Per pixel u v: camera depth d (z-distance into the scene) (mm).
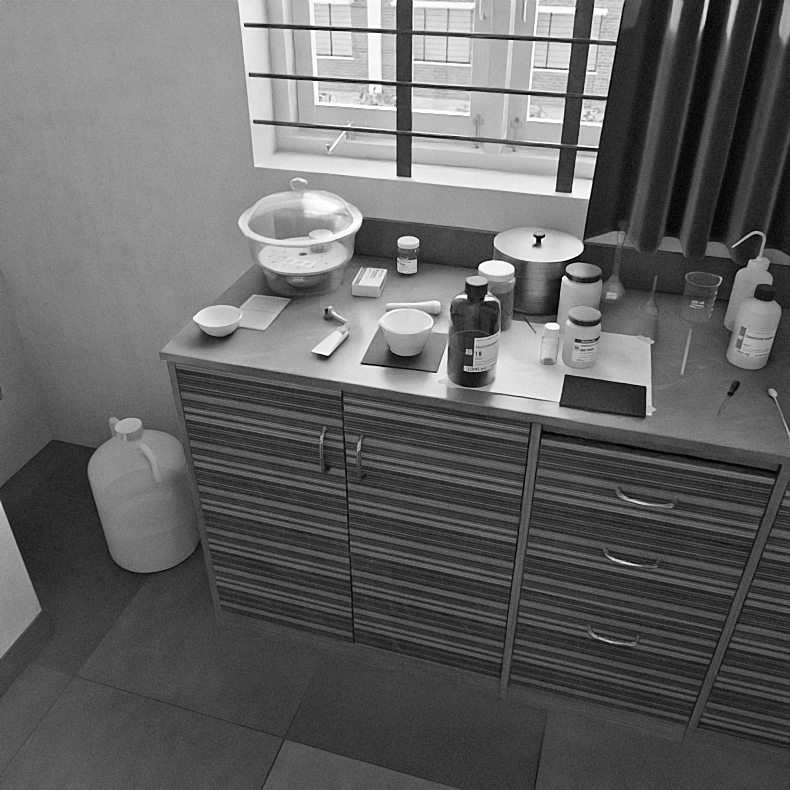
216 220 2153
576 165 1935
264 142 2062
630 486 1495
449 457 1588
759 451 1352
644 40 1565
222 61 1901
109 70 2002
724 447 1367
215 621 2167
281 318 1759
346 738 1870
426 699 1960
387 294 1859
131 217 2232
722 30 1513
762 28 1500
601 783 1772
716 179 1568
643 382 1533
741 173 1641
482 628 1838
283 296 1851
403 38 1774
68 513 2535
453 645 1903
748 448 1357
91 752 1835
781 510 1425
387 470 1656
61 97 2086
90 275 2394
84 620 2168
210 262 2235
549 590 1707
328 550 1848
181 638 2118
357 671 2030
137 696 1965
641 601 1646
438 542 1727
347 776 1789
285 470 1746
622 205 1763
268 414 1670
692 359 1609
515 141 1817
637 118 1654
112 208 2234
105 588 2267
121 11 1906
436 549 1741
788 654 1606
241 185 2072
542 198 1854
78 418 2768
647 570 1595
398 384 1530
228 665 2045
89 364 2604
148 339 2465
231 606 2085
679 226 1749
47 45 2014
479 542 1691
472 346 1460
